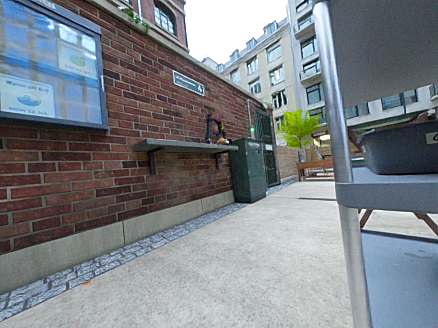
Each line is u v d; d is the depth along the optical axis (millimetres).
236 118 2782
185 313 593
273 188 3525
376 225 1149
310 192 2628
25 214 910
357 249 234
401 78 531
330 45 242
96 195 1170
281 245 1013
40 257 929
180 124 1827
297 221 1396
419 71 497
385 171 412
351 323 492
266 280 718
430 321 347
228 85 2696
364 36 325
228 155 2487
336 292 612
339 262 786
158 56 1698
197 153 1990
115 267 966
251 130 3124
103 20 1326
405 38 344
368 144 439
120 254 1132
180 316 583
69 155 1078
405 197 195
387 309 384
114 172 1272
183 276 811
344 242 247
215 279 762
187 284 748
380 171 424
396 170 396
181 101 1878
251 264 849
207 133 1877
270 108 4035
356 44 346
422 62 447
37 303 728
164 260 987
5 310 706
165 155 1638
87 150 1155
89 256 1095
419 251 588
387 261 553
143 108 1509
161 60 1718
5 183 869
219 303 621
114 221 1238
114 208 1248
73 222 1063
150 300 675
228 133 2554
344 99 666
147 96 1557
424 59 433
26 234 908
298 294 622
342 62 406
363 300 232
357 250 234
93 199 1156
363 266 233
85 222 1106
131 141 1395
